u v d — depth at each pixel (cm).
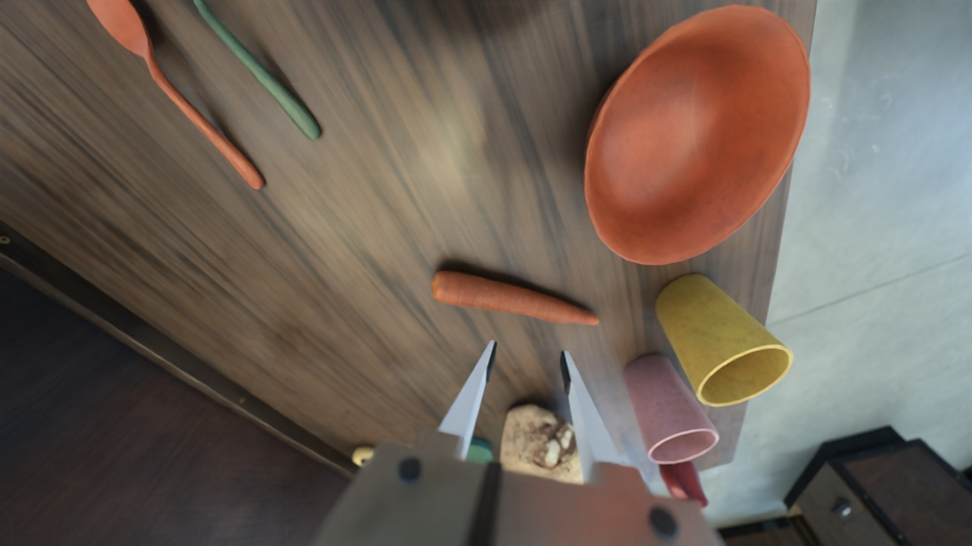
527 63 16.5
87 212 22.0
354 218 22.4
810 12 14.5
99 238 23.5
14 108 17.3
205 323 29.7
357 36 15.7
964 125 64.1
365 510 5.4
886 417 156.4
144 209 21.8
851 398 142.0
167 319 29.5
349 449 47.0
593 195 18.2
